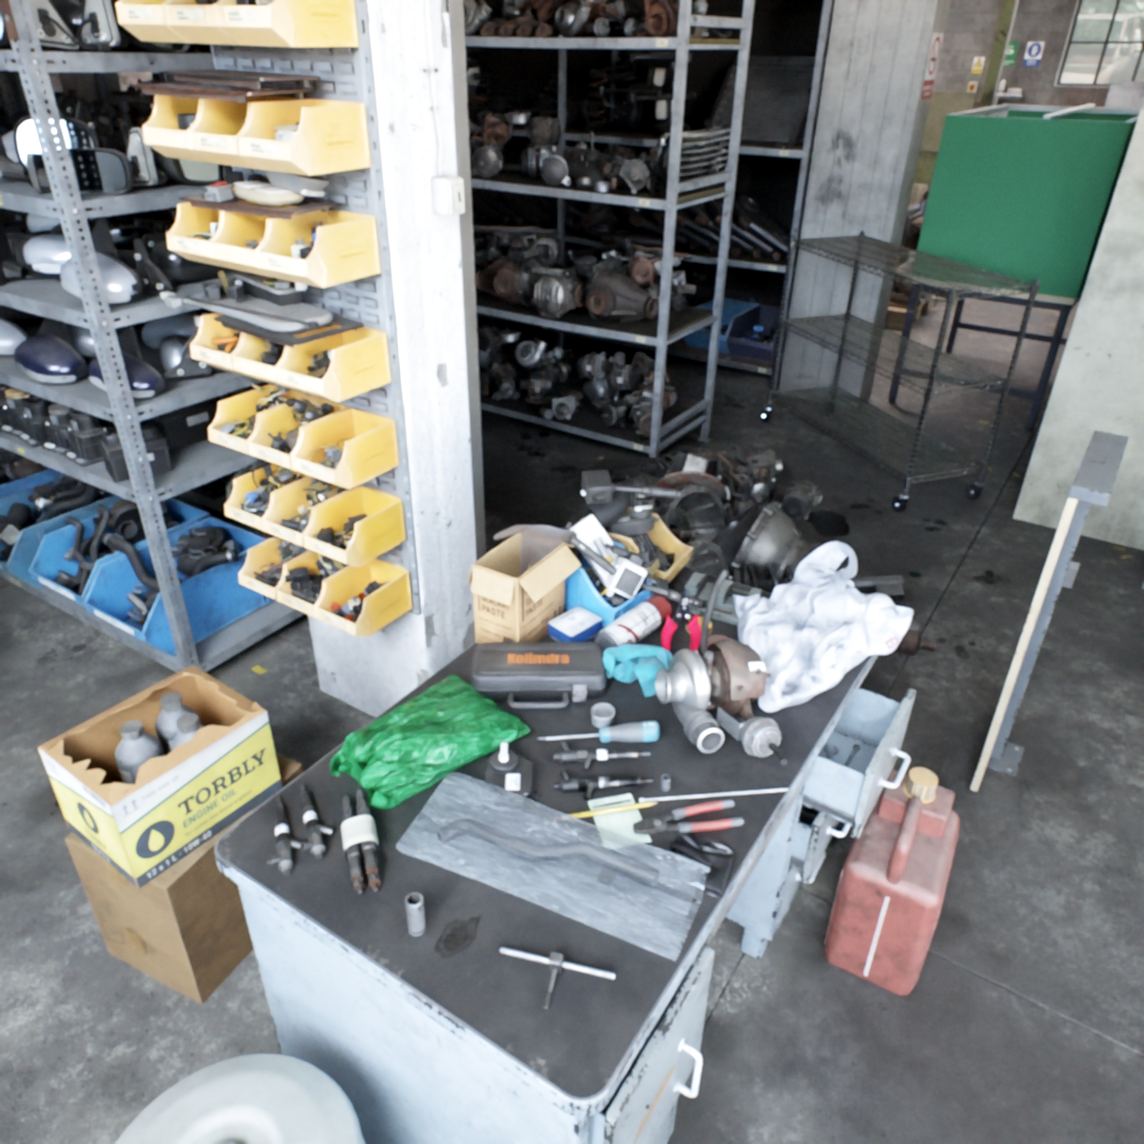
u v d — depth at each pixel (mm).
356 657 2678
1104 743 2725
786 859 1849
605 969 1192
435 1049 1257
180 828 1780
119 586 2916
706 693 1560
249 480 2345
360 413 2162
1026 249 4595
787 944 2091
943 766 2622
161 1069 1819
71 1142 1701
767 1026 1916
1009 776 2591
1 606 3267
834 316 4776
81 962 2024
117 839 1691
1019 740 2728
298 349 1984
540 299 4236
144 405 2374
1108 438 2299
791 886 1992
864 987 2000
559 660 1691
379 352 2005
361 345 1953
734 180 4116
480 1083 1221
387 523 2199
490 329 5109
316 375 1909
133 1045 1861
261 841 1372
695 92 5314
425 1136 1416
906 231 7354
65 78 7936
